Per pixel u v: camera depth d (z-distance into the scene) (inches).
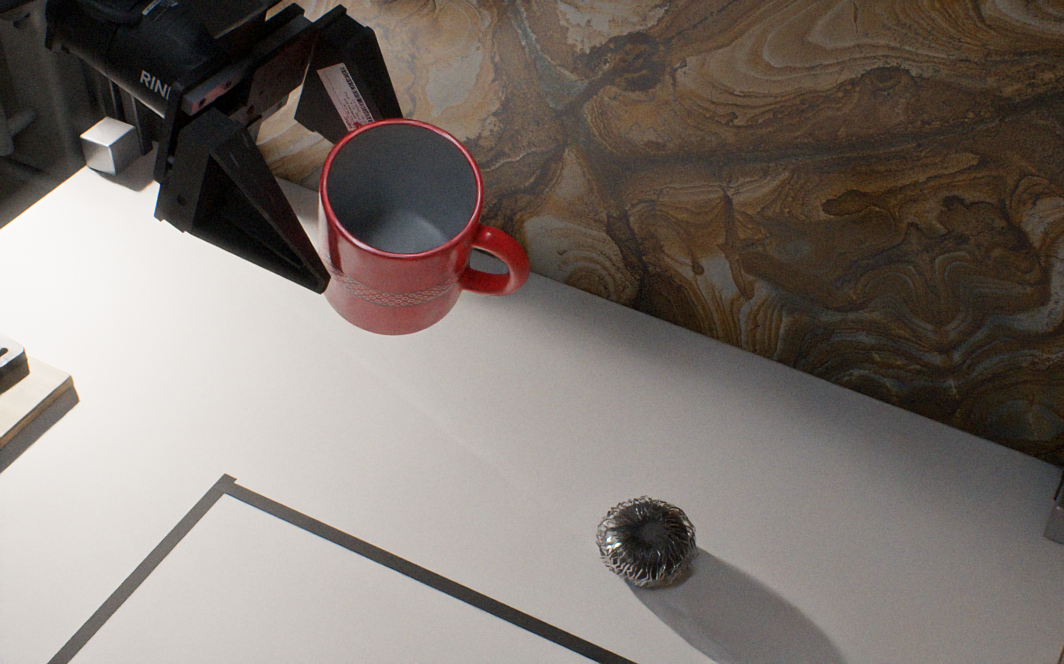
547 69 43.92
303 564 40.13
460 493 42.23
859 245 42.28
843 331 44.62
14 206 66.36
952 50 37.01
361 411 44.57
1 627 38.29
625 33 41.68
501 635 38.58
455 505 41.88
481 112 46.35
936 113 38.36
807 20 38.52
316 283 28.69
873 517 42.02
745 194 43.18
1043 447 43.61
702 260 45.65
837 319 44.44
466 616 39.00
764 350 46.76
